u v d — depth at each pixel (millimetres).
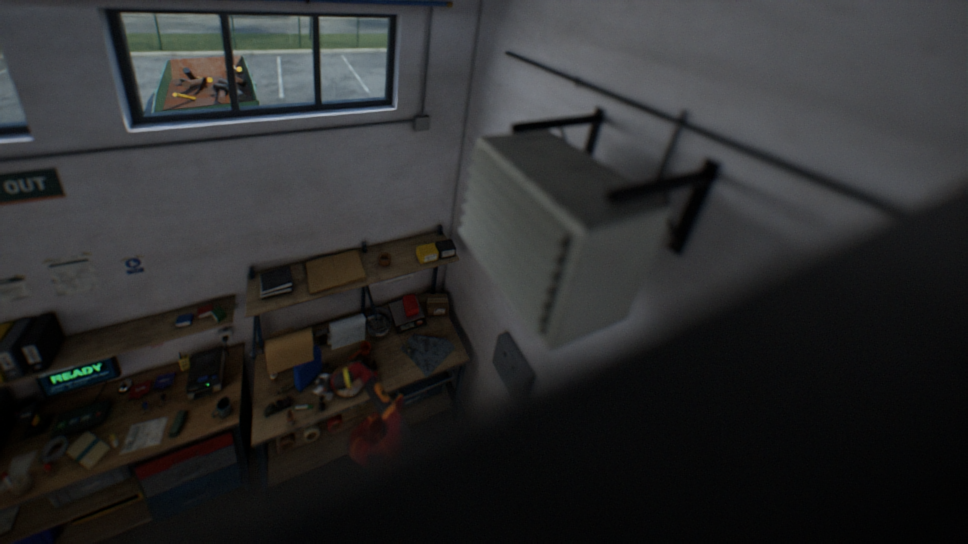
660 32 1349
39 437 2189
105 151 1941
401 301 3250
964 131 761
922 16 801
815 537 174
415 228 3060
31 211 1938
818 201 978
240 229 2445
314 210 2612
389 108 2562
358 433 2156
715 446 206
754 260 1123
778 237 1064
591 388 231
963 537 178
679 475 193
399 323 3048
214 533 162
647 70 1406
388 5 2256
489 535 167
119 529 2345
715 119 1197
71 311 2219
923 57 803
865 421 224
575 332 1162
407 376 2700
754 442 209
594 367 243
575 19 1725
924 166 812
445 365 2794
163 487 2303
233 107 2230
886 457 207
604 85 1597
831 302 310
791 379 245
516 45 2164
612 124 1572
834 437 215
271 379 2558
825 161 960
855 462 204
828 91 946
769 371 249
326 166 2515
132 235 2187
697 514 179
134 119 2048
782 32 1024
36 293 2103
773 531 175
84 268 2152
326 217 2674
